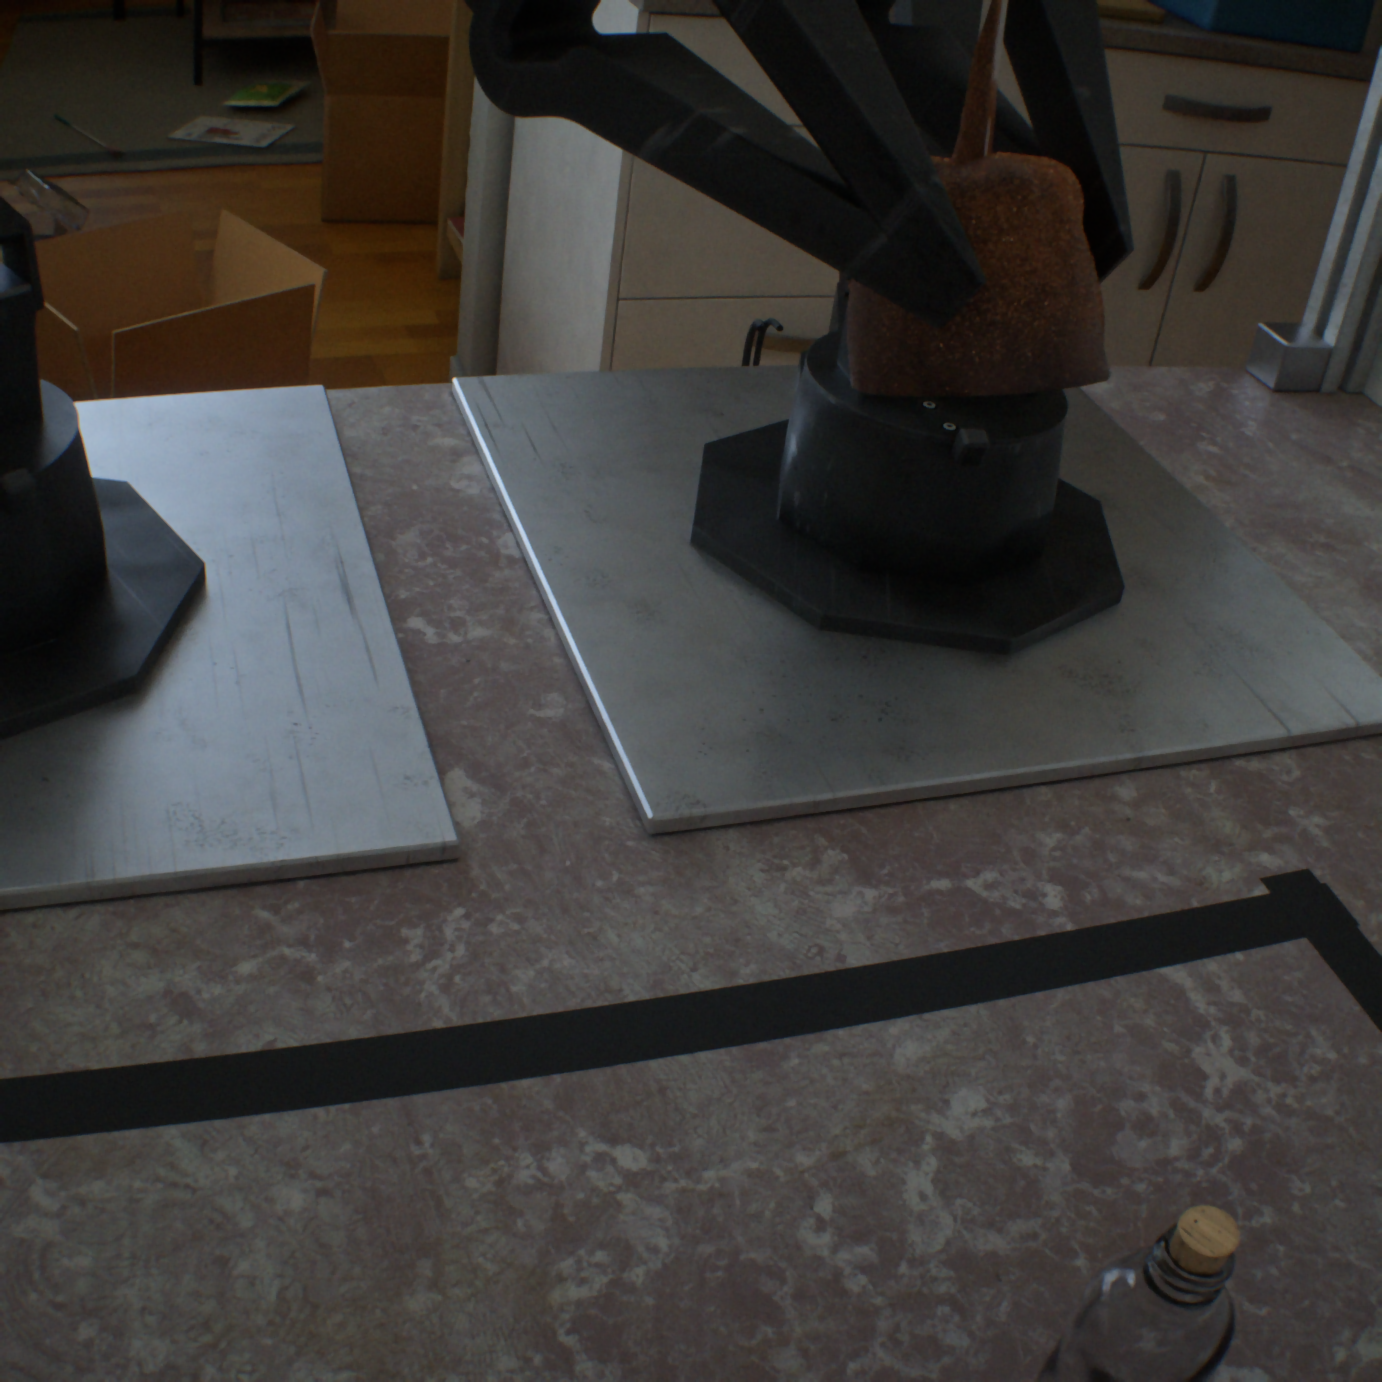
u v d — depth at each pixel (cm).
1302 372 102.6
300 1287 42.1
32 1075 46.4
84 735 58.3
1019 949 57.0
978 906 58.6
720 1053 51.4
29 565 58.8
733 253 212.5
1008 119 24.3
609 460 80.5
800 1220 46.3
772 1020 52.8
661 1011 52.5
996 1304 44.6
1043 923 58.3
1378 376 103.6
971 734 65.5
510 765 61.8
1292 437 97.2
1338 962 58.2
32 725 58.1
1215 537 82.5
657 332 216.2
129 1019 48.9
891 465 70.1
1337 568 83.8
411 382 288.6
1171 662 72.0
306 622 66.0
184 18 499.2
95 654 61.0
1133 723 67.7
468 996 51.9
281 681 62.6
